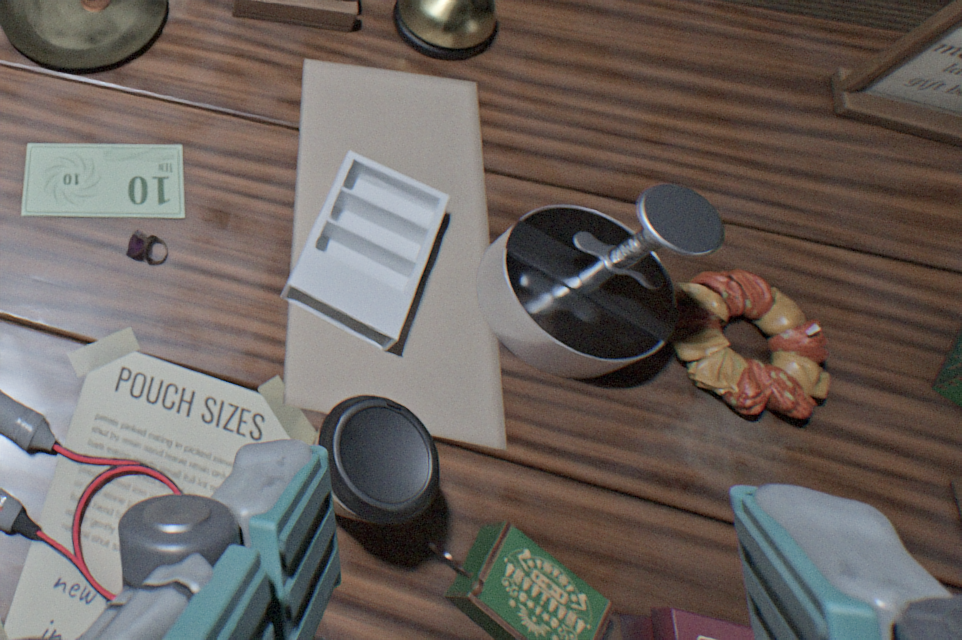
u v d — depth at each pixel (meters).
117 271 0.595
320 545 0.106
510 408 0.529
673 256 0.582
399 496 0.412
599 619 0.431
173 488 0.499
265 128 0.659
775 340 0.530
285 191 0.626
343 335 0.560
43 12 0.735
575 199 0.611
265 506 0.097
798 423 0.516
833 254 0.578
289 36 0.711
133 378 0.550
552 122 0.650
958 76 0.594
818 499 0.086
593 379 0.537
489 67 0.683
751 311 0.539
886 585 0.070
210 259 0.597
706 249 0.426
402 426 0.429
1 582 0.486
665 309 0.510
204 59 0.701
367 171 0.611
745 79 0.664
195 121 0.665
